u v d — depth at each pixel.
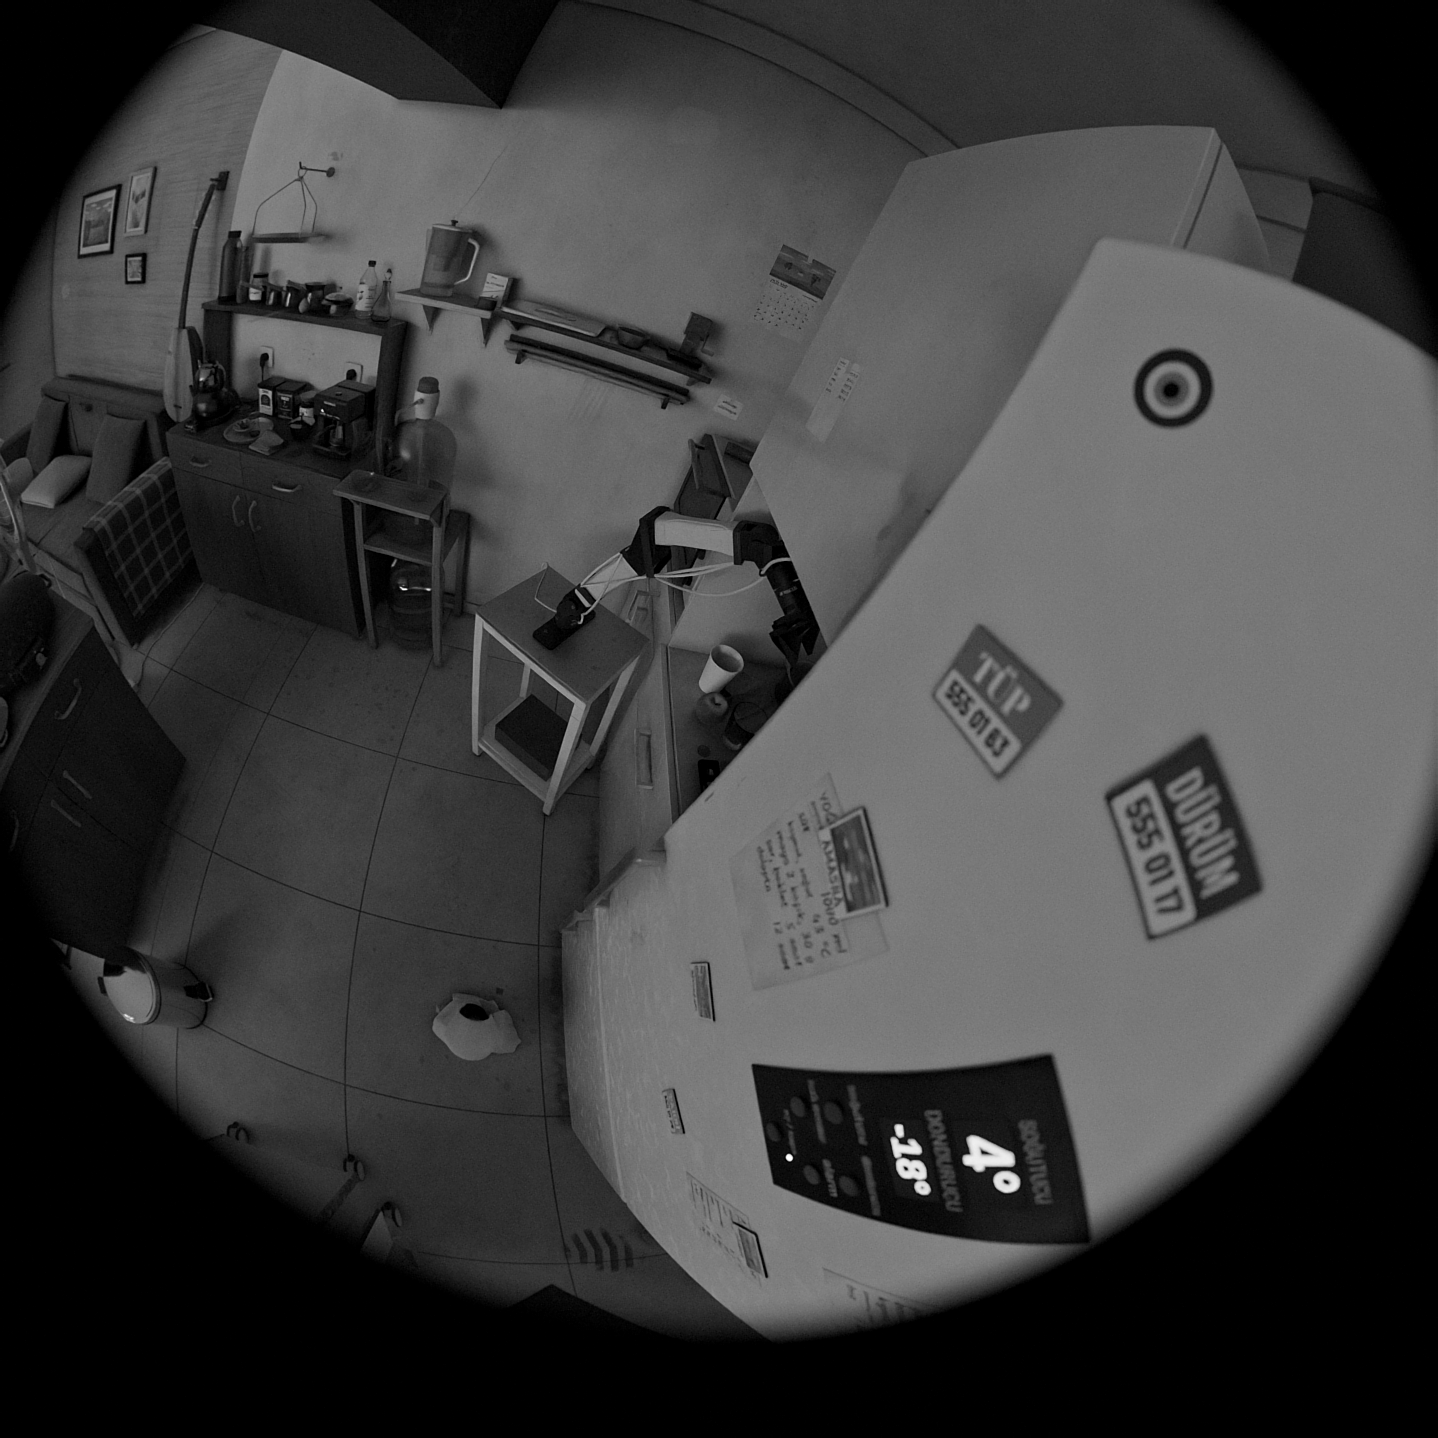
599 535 1.831
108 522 0.570
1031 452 0.182
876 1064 0.138
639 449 1.620
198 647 1.034
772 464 0.793
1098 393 0.147
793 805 0.291
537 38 0.619
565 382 1.415
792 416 0.761
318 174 0.694
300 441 1.090
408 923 0.906
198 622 1.092
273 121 0.457
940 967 0.143
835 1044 0.167
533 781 1.384
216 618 1.168
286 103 0.433
